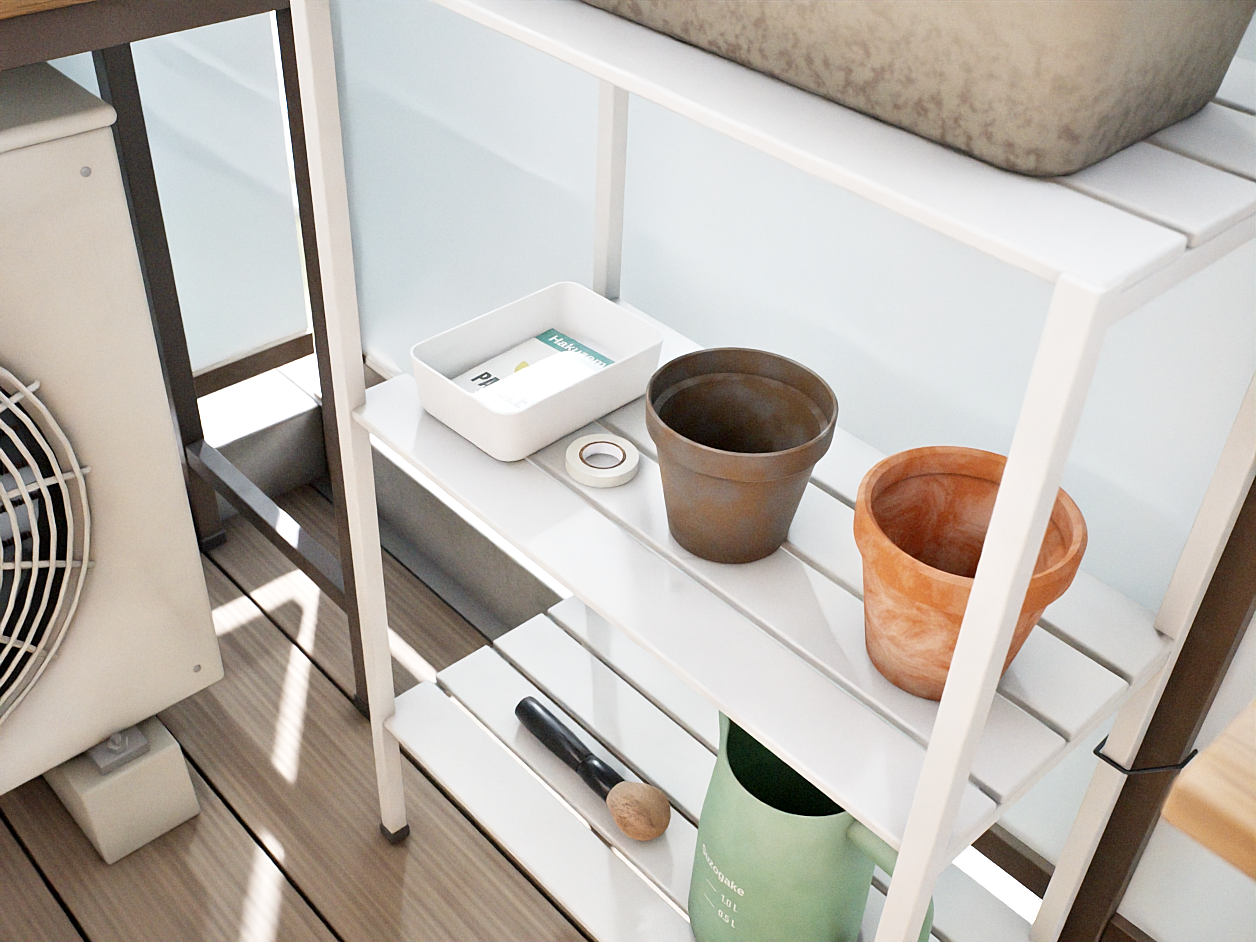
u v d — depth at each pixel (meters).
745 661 0.723
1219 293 0.700
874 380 0.910
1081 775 0.914
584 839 1.001
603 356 0.928
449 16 1.103
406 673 1.345
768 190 0.912
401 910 1.129
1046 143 0.480
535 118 1.072
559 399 0.845
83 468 0.986
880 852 0.801
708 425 0.814
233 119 1.316
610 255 0.999
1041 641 0.746
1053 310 0.446
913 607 0.658
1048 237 0.457
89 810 1.117
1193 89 0.527
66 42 0.779
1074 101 0.468
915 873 0.628
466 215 1.204
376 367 1.449
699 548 0.781
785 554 0.795
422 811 1.211
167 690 1.157
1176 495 0.769
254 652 1.359
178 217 1.326
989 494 0.717
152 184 1.219
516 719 1.092
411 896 1.140
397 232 1.308
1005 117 0.482
